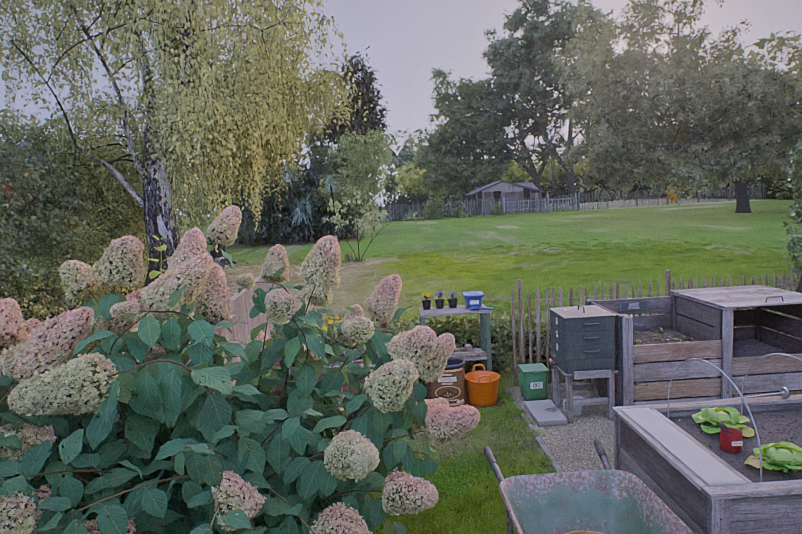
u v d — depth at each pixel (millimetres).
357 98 26103
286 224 24053
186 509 2213
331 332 5099
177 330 1913
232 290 11760
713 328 4282
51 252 9833
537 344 5043
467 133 44751
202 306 2211
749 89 21910
